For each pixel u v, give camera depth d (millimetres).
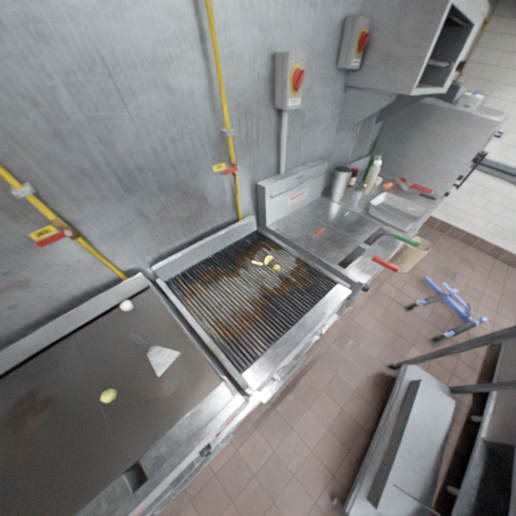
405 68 587
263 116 610
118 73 340
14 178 322
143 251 634
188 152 531
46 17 241
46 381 511
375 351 1486
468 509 854
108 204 479
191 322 615
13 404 476
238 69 471
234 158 604
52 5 237
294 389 1328
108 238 532
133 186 492
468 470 950
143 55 345
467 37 624
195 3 336
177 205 613
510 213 1825
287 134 725
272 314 654
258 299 673
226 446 1142
